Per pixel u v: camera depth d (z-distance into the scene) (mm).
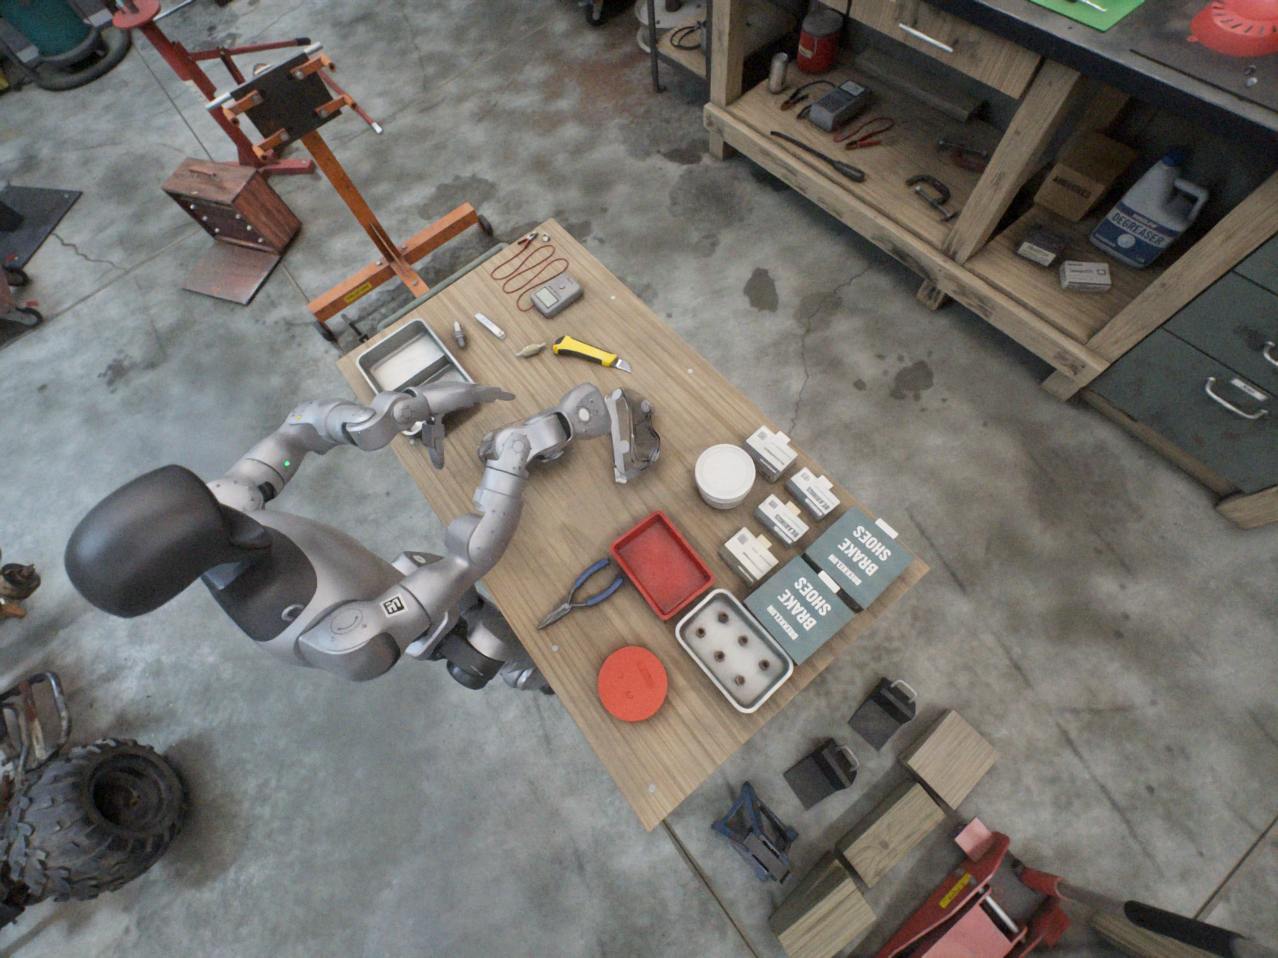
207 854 1558
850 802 1429
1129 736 1415
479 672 994
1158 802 1355
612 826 1470
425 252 2241
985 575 1609
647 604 903
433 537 1862
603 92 2691
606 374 1090
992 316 1754
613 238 2304
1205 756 1380
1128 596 1543
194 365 2298
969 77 2024
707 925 1363
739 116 2153
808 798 1439
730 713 825
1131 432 1720
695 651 862
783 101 2153
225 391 2222
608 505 980
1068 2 1211
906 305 2006
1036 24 1199
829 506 910
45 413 2289
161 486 494
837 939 1186
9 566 1735
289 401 2164
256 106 1538
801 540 915
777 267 2144
